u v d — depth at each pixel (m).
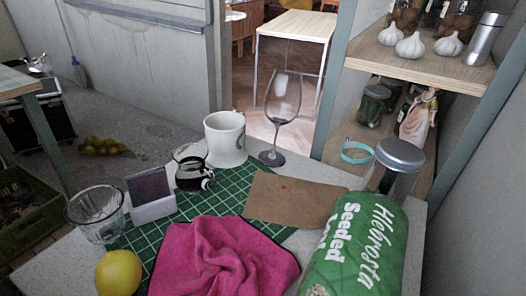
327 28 2.434
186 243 0.455
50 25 2.714
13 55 3.164
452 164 0.548
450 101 0.964
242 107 2.712
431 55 0.599
